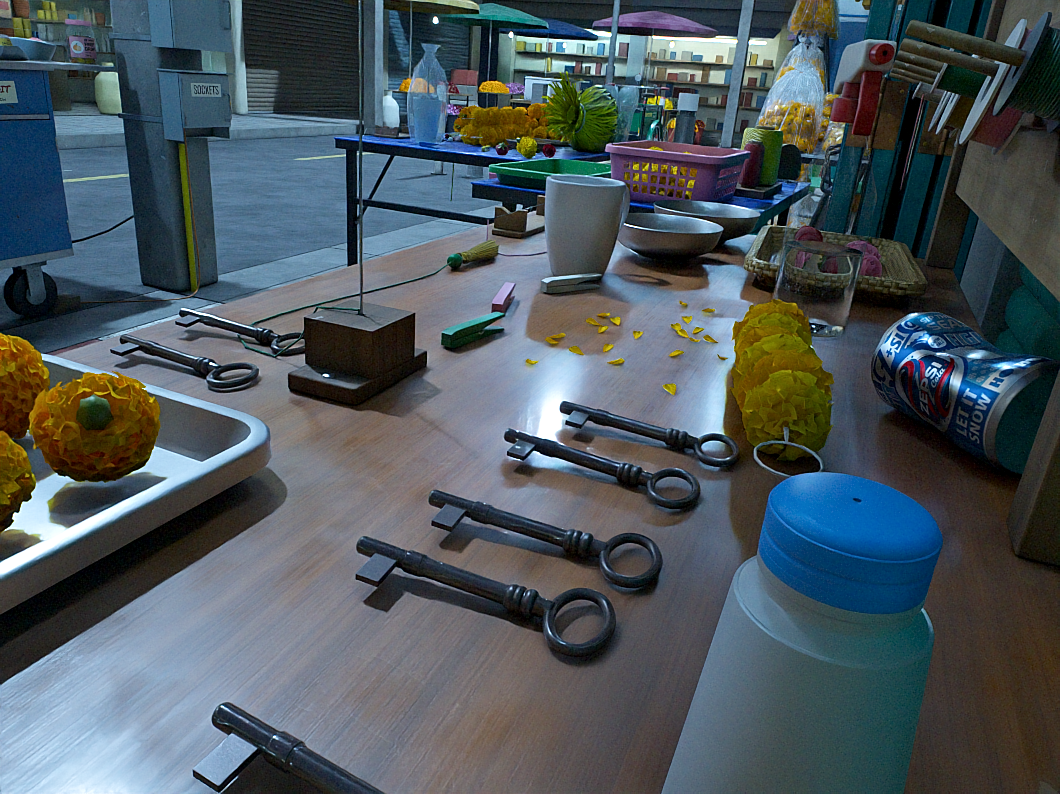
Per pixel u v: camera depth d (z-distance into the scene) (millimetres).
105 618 284
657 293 802
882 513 173
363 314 511
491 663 277
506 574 328
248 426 386
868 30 1349
